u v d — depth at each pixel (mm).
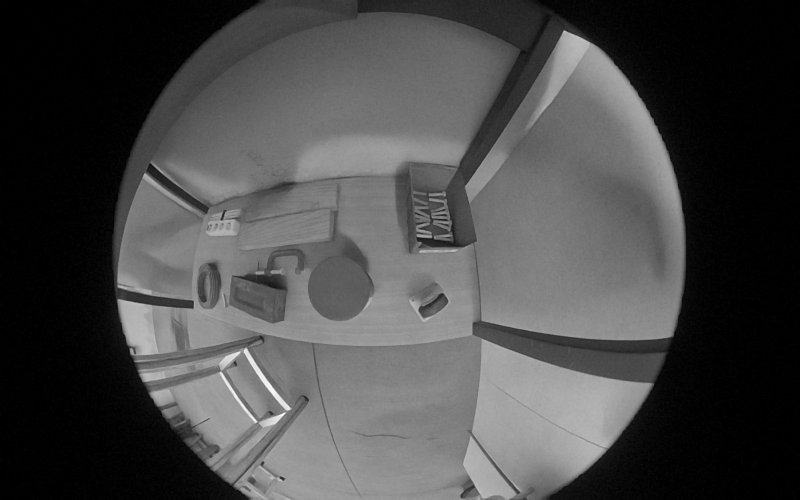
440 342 607
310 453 346
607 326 111
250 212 422
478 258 692
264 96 168
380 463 379
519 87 148
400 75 205
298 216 431
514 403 308
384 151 439
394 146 421
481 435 385
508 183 449
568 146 184
